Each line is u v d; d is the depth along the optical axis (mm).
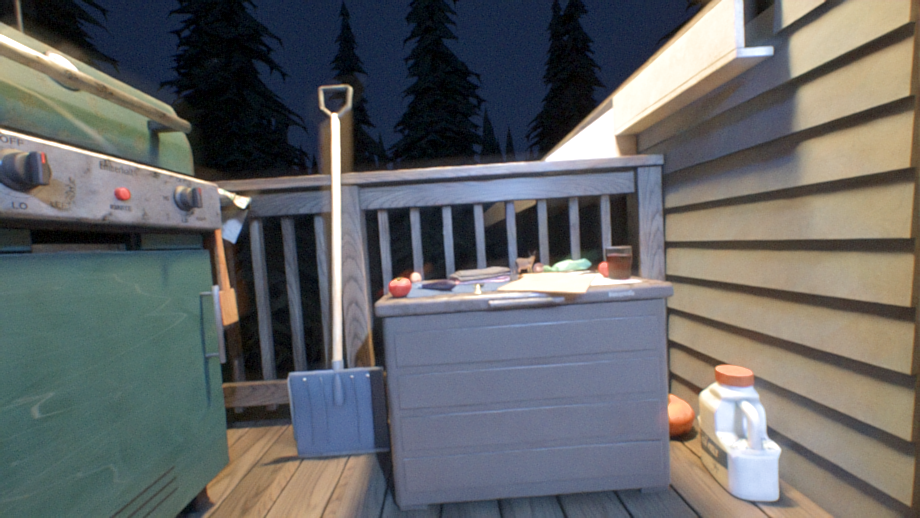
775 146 867
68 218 557
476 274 1069
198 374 863
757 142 906
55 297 563
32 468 518
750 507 819
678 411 1105
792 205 832
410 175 1271
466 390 849
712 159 1071
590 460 863
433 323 844
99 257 638
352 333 1315
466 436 854
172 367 785
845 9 699
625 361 852
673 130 1231
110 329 649
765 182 893
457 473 858
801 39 786
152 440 722
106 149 686
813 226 783
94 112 669
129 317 689
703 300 1144
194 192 794
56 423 552
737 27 841
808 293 812
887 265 659
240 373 1384
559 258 2596
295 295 1368
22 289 520
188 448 815
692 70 991
